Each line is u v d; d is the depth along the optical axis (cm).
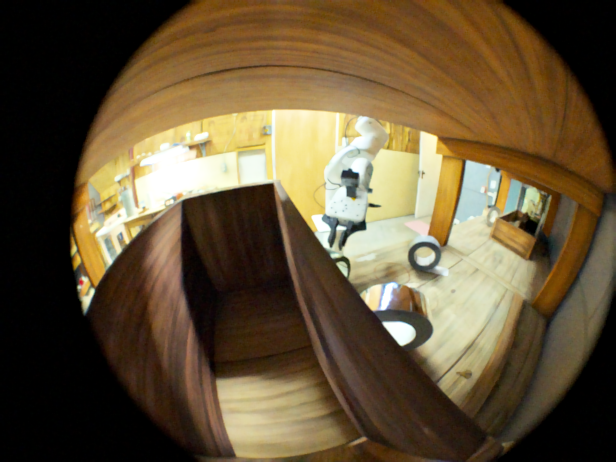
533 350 14.2
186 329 13.8
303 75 13.3
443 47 5.7
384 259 51.7
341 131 208.1
